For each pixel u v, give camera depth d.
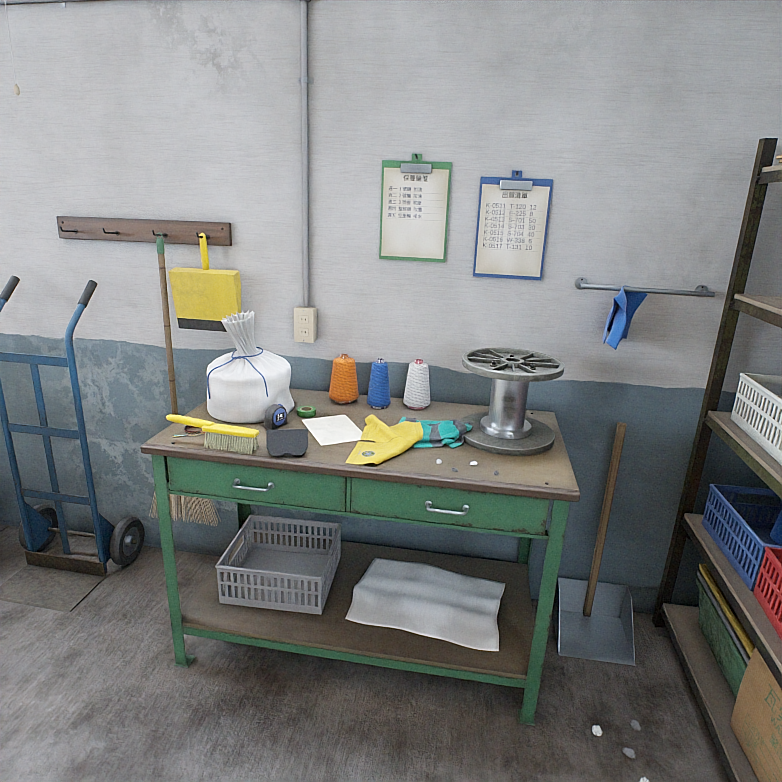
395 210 1.819
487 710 1.691
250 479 1.536
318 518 2.242
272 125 1.807
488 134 1.714
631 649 1.931
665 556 2.052
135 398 2.208
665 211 1.700
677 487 1.964
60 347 2.192
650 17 1.552
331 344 2.006
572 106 1.653
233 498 1.570
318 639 1.707
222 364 1.734
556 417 1.956
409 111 1.730
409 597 1.895
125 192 1.955
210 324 1.998
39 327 2.179
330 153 1.806
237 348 1.762
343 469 1.463
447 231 1.823
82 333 2.156
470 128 1.717
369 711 1.672
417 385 1.876
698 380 1.839
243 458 1.501
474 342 1.921
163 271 1.954
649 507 2.003
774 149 1.534
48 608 2.024
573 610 2.124
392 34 1.671
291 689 1.737
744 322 1.761
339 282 1.932
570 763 1.532
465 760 1.531
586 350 1.868
